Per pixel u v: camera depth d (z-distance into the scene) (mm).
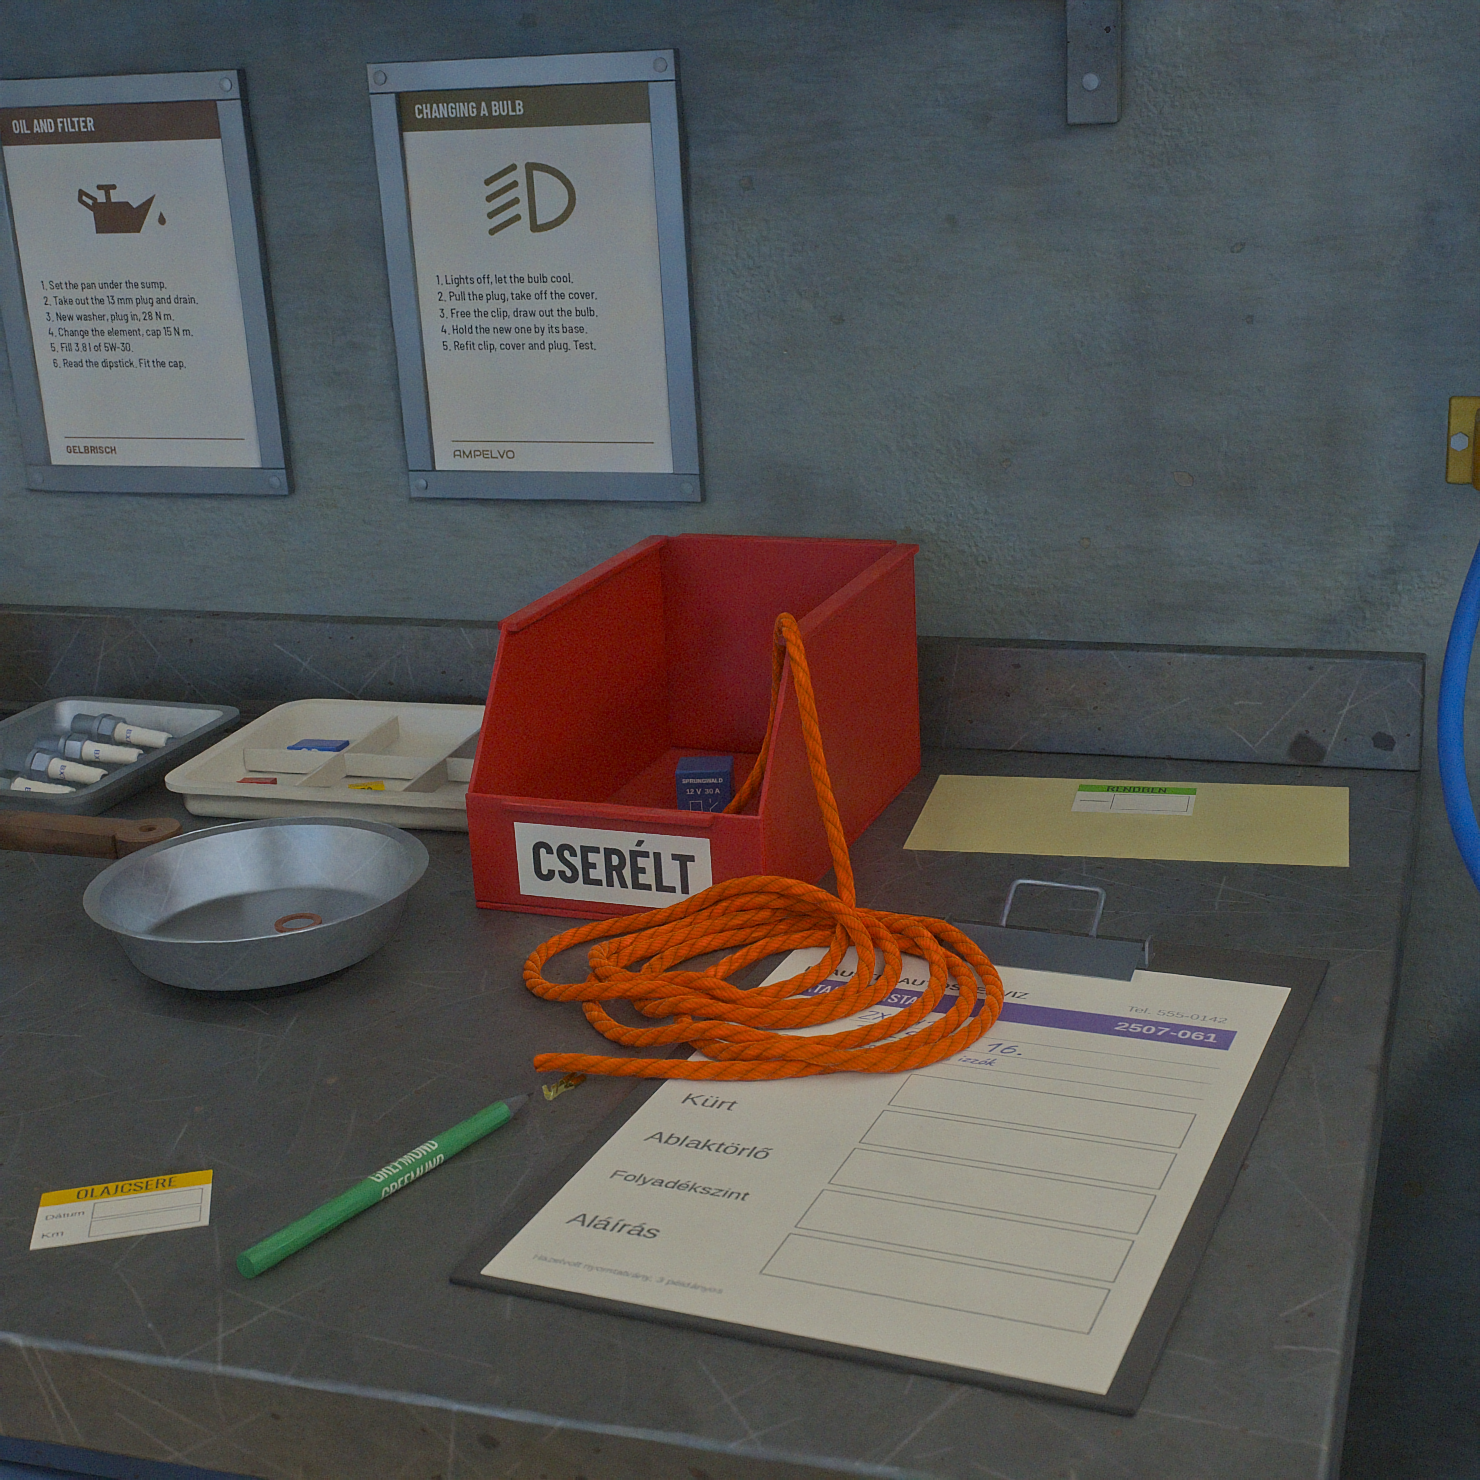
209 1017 959
